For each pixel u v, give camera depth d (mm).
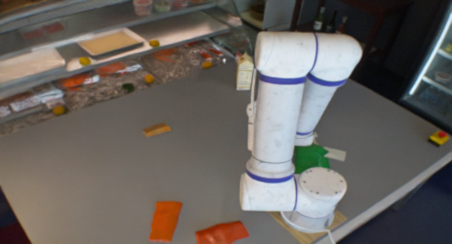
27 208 1482
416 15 3151
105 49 2396
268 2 3935
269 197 1272
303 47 1030
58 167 1656
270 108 1126
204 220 1481
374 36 3156
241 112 1994
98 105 1991
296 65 1056
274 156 1204
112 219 1467
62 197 1534
